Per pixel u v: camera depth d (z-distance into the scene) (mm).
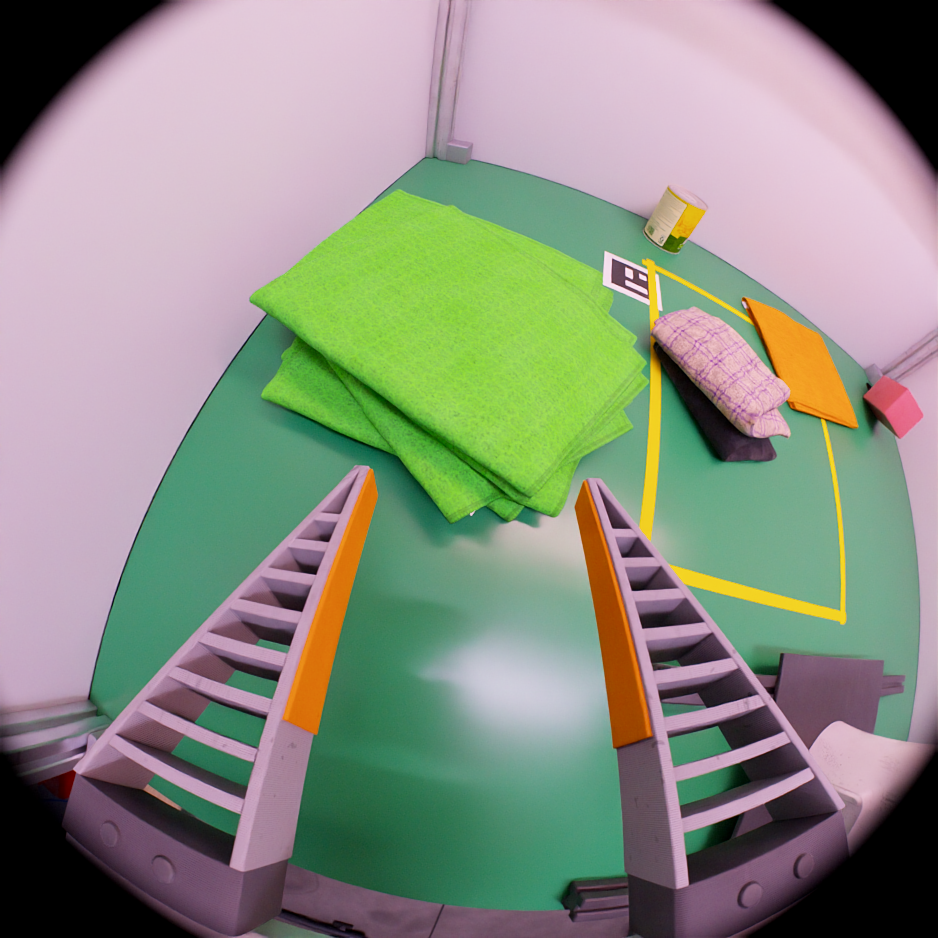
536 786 198
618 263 438
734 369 298
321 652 58
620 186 489
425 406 212
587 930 477
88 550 170
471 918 505
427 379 222
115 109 72
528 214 457
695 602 61
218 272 233
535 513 282
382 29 210
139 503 223
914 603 302
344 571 73
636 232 492
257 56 129
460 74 368
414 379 218
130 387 186
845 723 186
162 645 197
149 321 184
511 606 252
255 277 282
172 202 154
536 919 508
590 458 308
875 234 292
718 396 299
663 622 69
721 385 296
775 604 276
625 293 411
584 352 257
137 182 119
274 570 65
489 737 212
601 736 218
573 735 217
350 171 339
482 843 174
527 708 223
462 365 232
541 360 244
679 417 343
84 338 134
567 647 244
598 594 74
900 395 351
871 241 308
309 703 51
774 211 389
